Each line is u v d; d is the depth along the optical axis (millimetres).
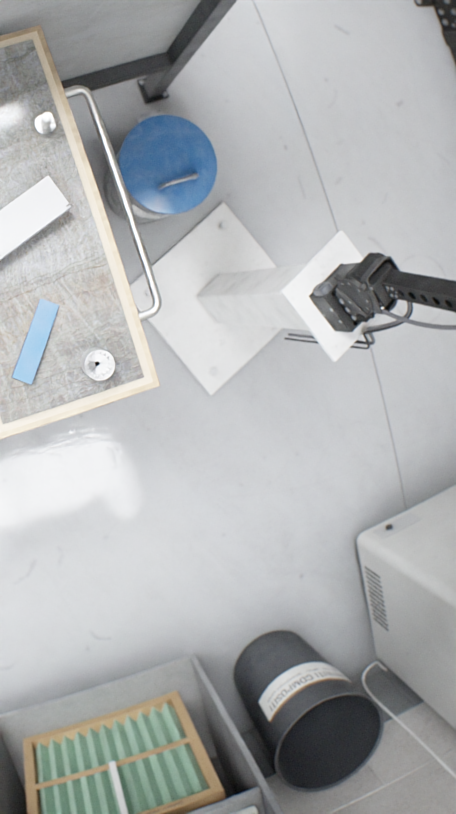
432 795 1244
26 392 1040
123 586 1877
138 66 1639
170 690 1790
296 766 1509
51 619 1873
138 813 1317
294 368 1903
